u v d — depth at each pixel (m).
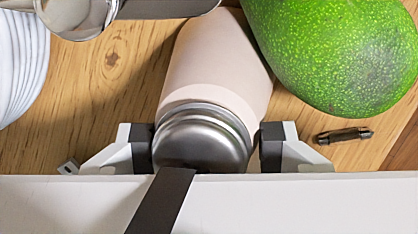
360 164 0.343
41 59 0.314
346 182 0.197
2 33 0.277
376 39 0.231
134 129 0.244
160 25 0.319
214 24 0.285
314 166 0.218
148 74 0.335
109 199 0.193
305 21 0.238
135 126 0.246
